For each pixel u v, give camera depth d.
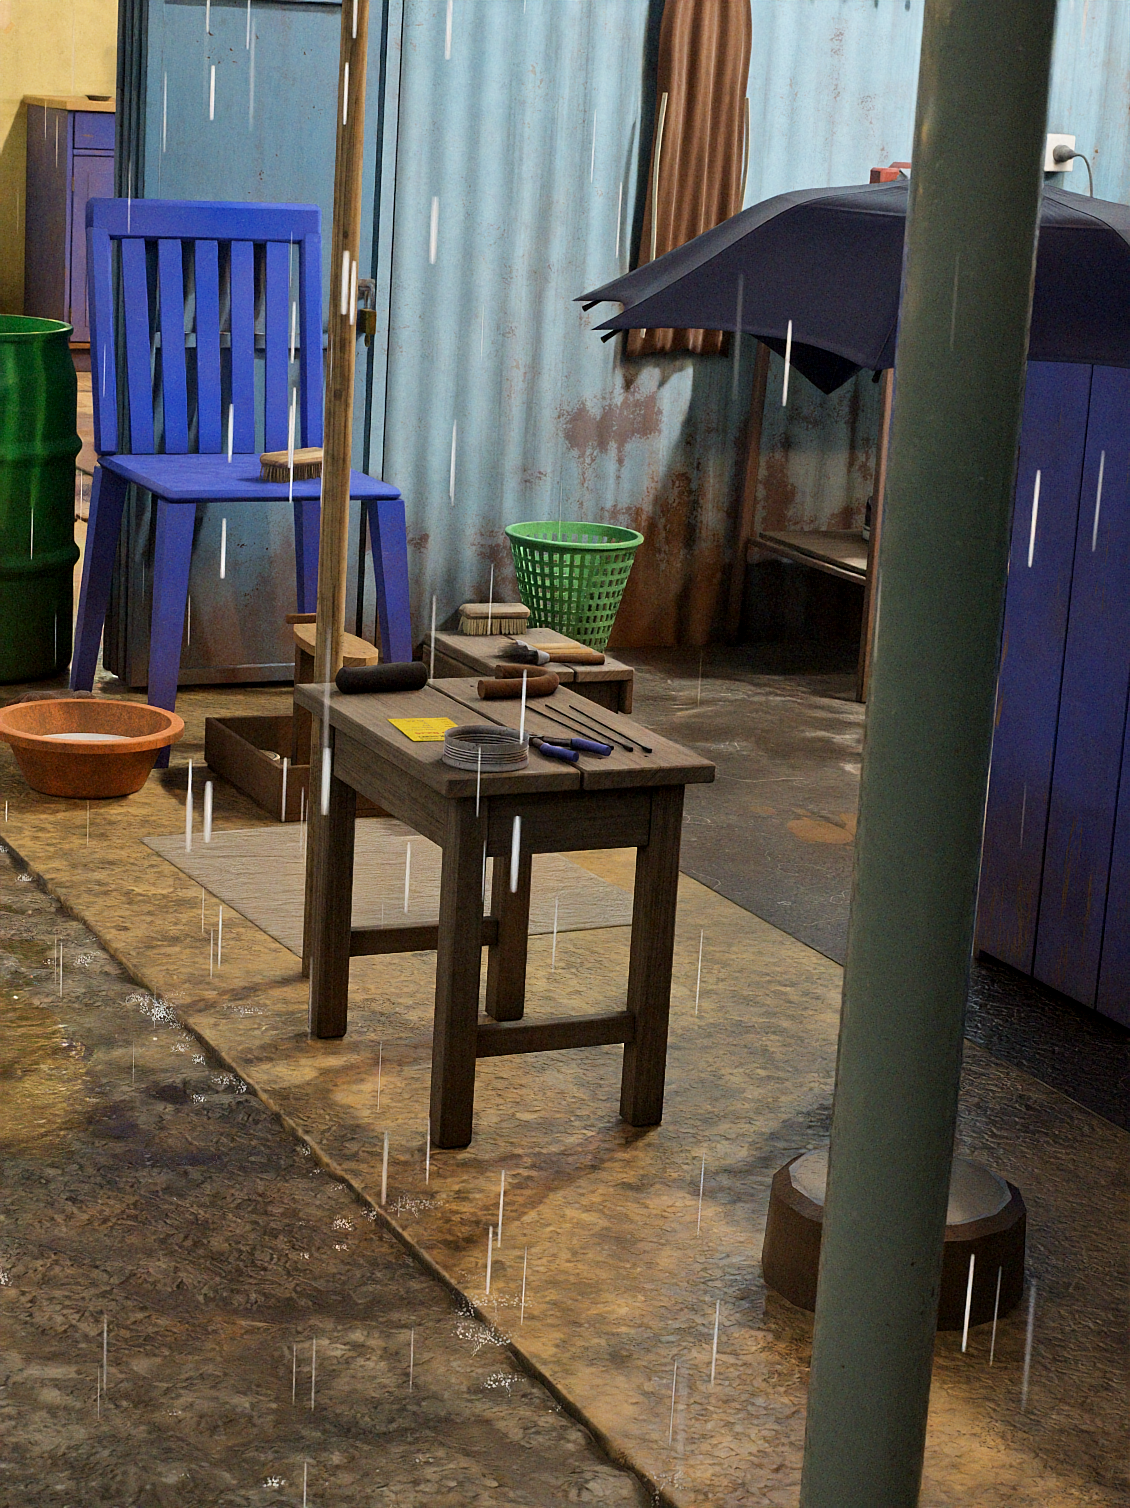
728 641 5.969
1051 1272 2.977
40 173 9.925
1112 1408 2.682
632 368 5.784
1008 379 1.697
